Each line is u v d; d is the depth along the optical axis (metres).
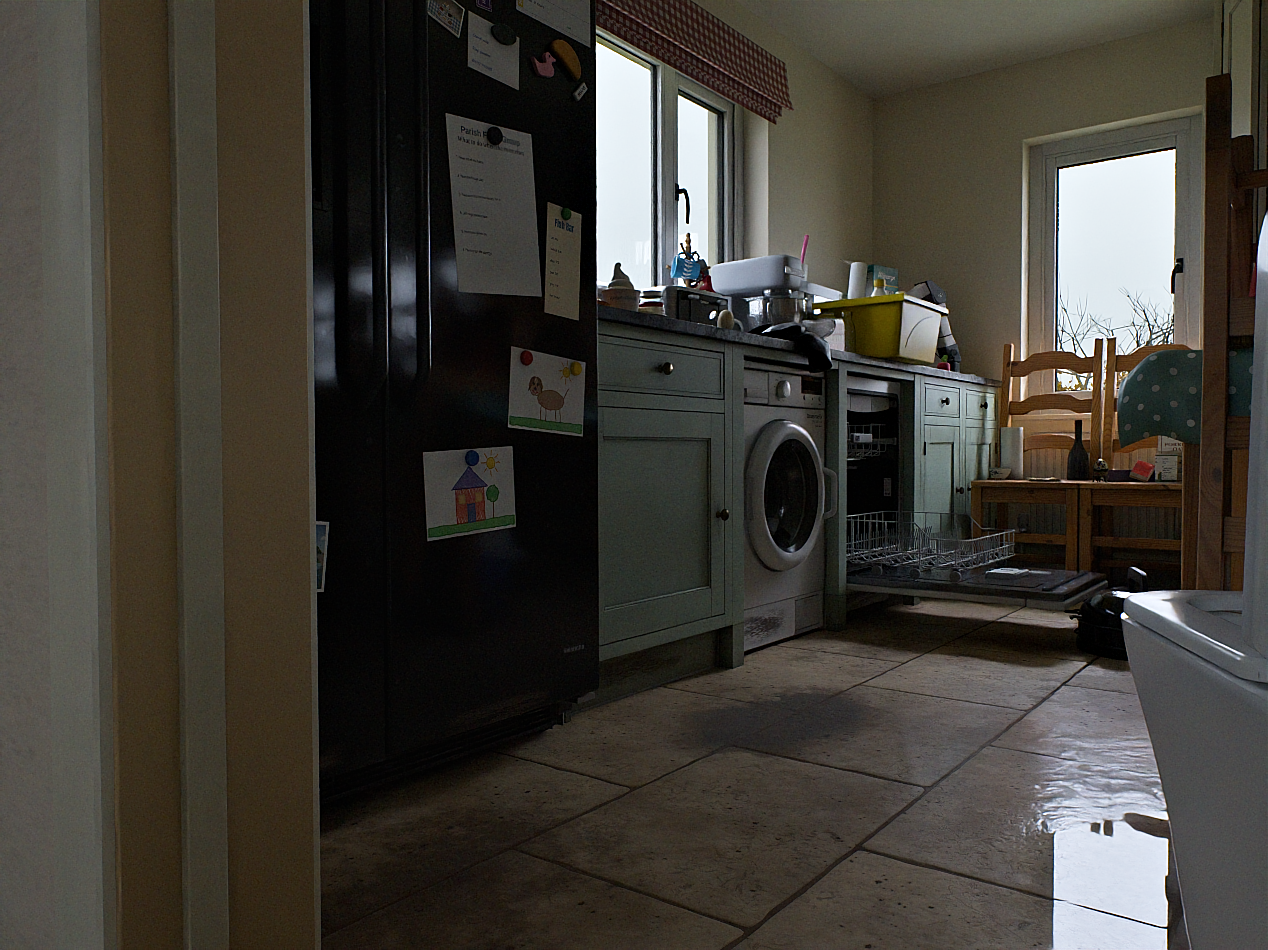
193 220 0.715
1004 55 4.260
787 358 2.806
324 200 1.417
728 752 1.865
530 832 1.476
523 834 1.469
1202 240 3.924
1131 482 3.678
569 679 1.876
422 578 1.578
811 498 2.993
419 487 1.571
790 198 4.104
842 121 4.502
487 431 1.692
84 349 0.678
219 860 0.738
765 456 2.718
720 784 1.686
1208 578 1.605
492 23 1.689
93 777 0.685
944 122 4.557
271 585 0.783
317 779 0.827
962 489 3.965
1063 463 4.187
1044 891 1.272
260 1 0.769
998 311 4.425
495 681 1.715
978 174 4.466
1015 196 4.367
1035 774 1.731
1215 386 1.626
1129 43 4.071
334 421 1.439
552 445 1.828
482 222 1.674
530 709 1.790
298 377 0.801
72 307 0.685
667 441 2.336
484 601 1.691
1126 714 2.124
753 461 2.709
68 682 0.697
